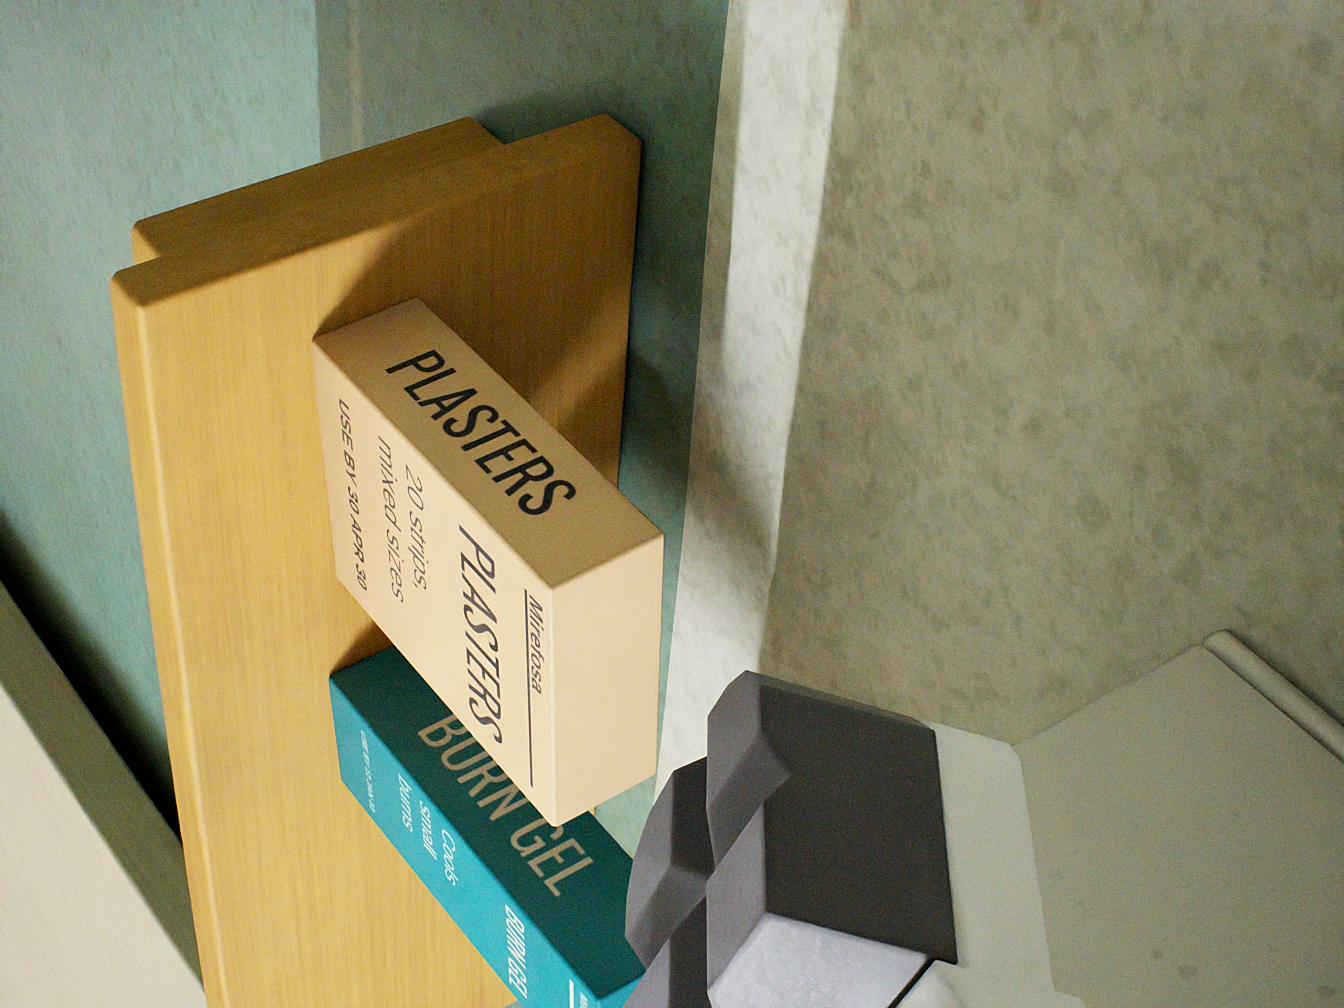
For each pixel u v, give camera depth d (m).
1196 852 0.348
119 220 0.830
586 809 0.466
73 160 0.852
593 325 0.521
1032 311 0.407
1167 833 0.351
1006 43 0.385
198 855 0.555
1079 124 0.377
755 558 0.525
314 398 0.479
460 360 0.462
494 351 0.505
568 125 0.496
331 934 0.606
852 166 0.436
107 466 0.967
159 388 0.449
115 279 0.441
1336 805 0.358
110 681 1.110
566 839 0.501
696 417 0.524
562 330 0.516
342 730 0.545
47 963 1.328
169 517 0.473
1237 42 0.340
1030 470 0.425
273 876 0.573
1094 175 0.379
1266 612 0.383
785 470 0.499
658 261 0.512
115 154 0.807
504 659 0.446
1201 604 0.397
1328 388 0.351
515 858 0.497
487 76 0.547
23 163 0.912
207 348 0.451
